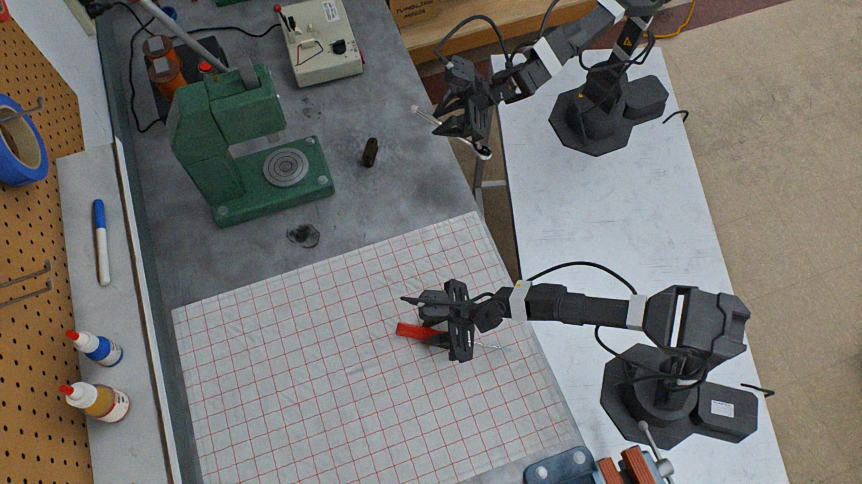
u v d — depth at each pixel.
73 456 0.684
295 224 1.265
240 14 1.517
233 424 1.090
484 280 1.211
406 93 1.412
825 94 2.541
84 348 0.701
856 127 2.469
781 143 2.434
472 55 2.624
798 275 2.188
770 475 1.153
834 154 2.412
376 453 1.070
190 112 0.985
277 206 1.253
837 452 1.927
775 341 2.083
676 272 1.332
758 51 2.640
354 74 1.421
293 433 1.085
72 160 0.898
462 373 1.131
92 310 0.798
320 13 1.441
